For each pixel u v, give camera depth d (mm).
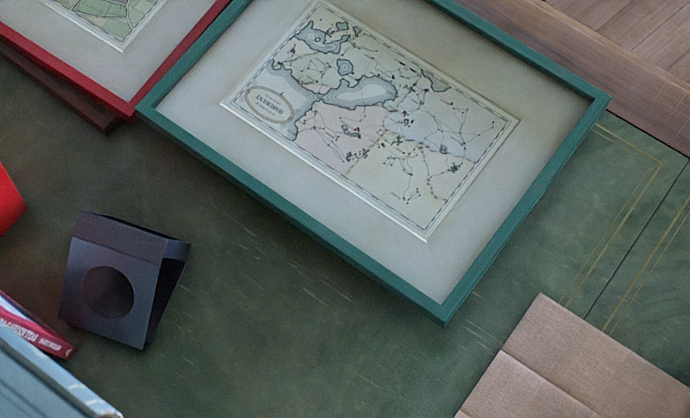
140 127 1025
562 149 961
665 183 995
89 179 1005
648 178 997
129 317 920
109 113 1015
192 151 971
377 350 939
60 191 1001
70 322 935
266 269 969
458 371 931
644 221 981
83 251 912
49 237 984
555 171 953
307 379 930
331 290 960
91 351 942
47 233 985
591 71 1041
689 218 982
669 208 986
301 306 955
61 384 587
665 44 1946
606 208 986
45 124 1028
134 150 1016
